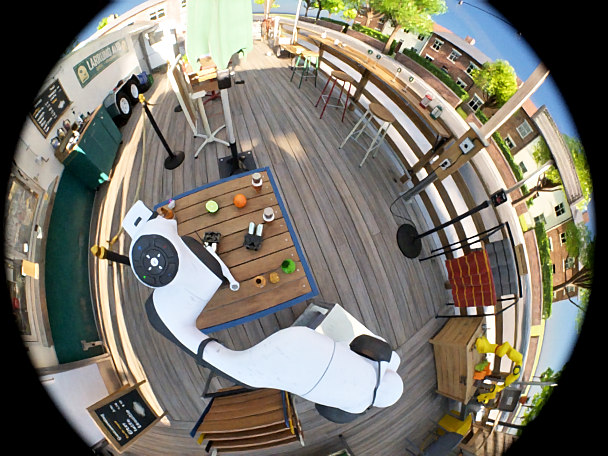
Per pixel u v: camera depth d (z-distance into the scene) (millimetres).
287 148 1869
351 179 1876
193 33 327
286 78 2538
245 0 250
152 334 1028
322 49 2116
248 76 2426
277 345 199
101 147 996
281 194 1665
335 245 1594
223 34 384
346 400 160
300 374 173
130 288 1099
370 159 2058
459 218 1051
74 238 764
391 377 257
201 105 1225
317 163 1865
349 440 916
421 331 1452
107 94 932
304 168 1811
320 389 164
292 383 170
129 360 833
